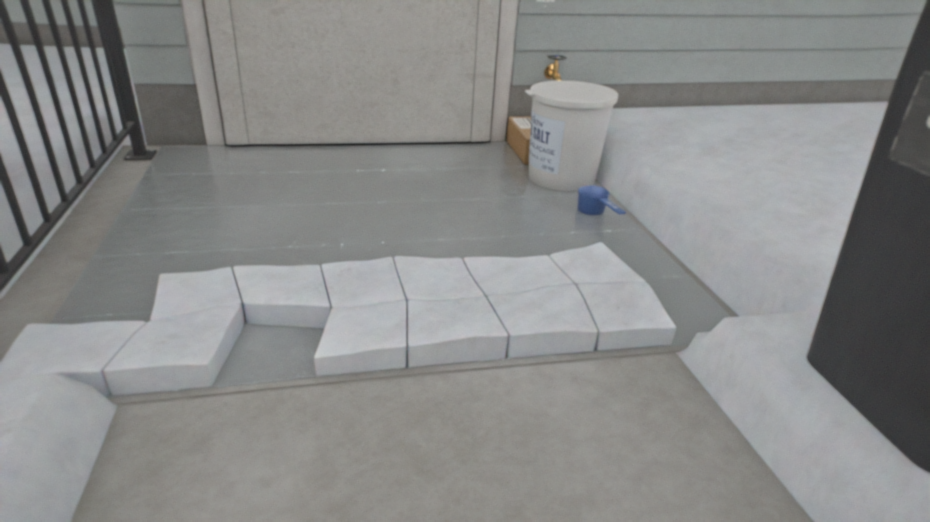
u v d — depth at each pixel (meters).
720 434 1.030
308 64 2.015
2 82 1.177
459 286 1.295
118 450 0.943
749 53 2.336
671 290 1.421
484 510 0.876
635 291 1.303
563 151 1.832
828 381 0.980
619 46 2.218
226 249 1.492
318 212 1.696
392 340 1.120
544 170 1.889
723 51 2.312
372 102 2.113
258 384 1.081
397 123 2.165
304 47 1.988
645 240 1.637
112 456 0.932
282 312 1.211
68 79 1.476
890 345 0.860
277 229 1.596
